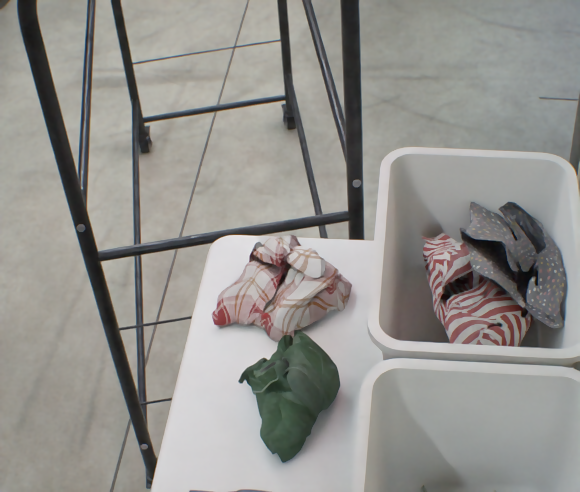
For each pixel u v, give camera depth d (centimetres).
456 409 117.3
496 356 114.7
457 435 120.2
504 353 114.6
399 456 123.5
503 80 311.3
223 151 295.5
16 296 260.4
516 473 123.2
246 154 293.8
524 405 115.4
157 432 227.3
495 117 298.4
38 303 258.0
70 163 148.4
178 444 133.7
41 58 134.7
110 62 333.7
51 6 364.3
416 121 299.3
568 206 132.0
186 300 255.0
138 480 218.7
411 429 120.6
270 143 296.5
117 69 330.4
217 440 133.7
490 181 141.4
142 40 341.7
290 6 350.0
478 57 320.9
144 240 271.5
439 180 142.5
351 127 151.9
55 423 230.9
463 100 305.2
